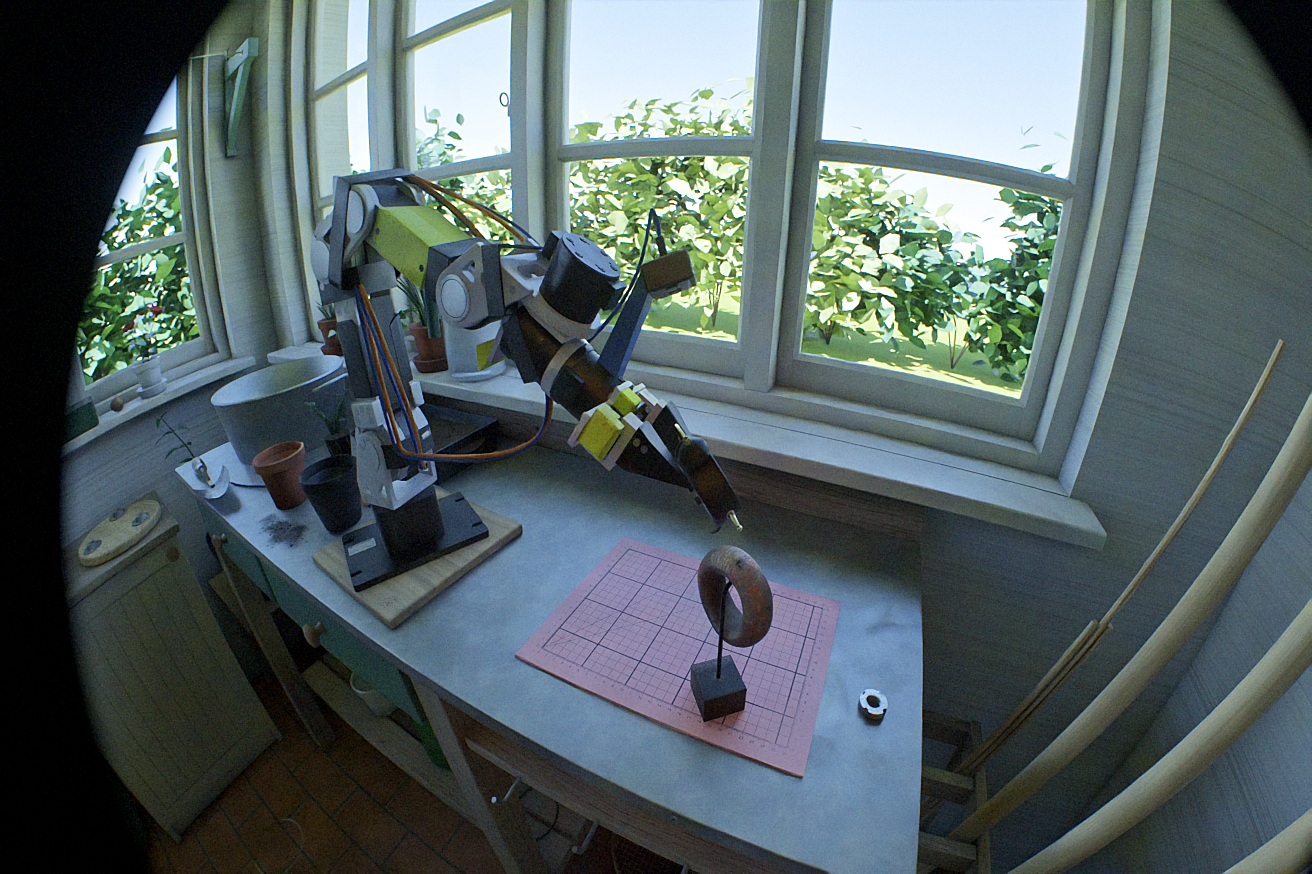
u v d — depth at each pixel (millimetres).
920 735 393
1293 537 413
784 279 720
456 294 352
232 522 558
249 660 1196
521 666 428
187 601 774
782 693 426
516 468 768
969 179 576
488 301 349
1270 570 452
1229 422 458
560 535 616
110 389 708
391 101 805
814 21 546
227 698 886
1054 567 635
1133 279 457
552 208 806
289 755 1039
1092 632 421
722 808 333
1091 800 773
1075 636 662
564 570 556
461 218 399
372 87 759
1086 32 426
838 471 608
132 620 627
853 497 671
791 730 392
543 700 399
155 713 675
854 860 301
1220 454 292
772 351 735
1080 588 630
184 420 909
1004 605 689
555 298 351
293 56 793
